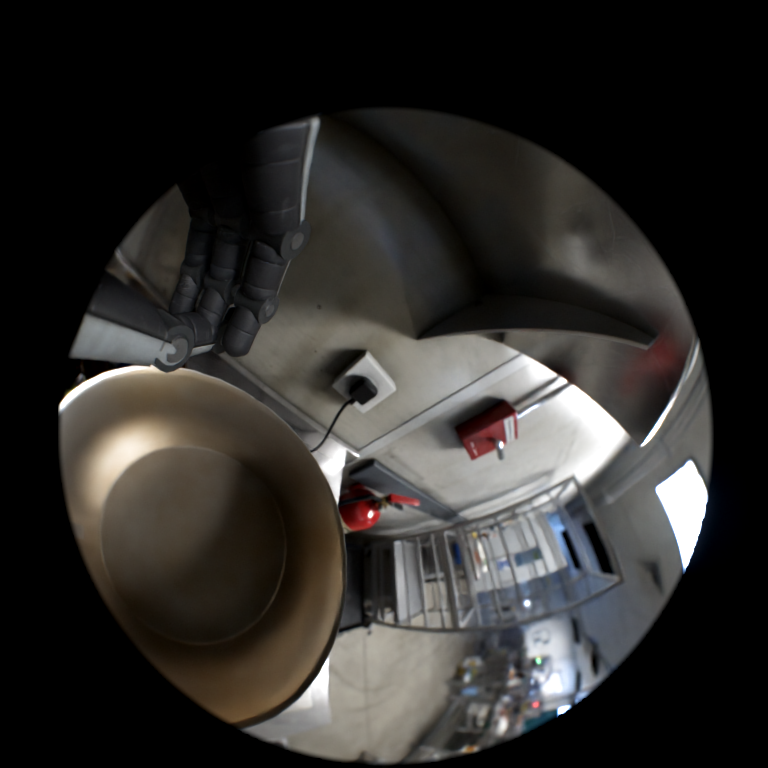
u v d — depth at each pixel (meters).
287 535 0.166
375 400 0.285
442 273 0.163
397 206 0.095
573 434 0.443
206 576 0.073
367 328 0.223
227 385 0.093
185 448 0.109
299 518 0.156
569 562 2.373
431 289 0.181
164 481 0.078
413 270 0.163
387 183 0.068
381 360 0.264
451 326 0.184
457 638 1.441
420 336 0.235
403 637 0.966
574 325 0.061
